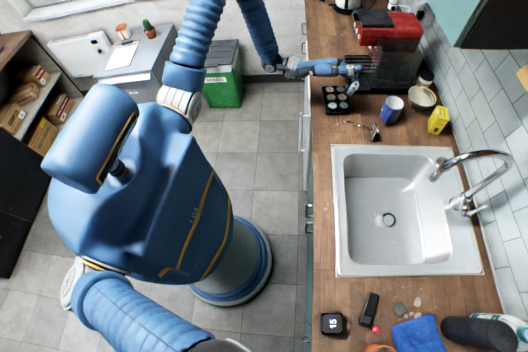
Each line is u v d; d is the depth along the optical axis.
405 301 0.736
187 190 0.744
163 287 1.705
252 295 1.528
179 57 0.692
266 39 0.855
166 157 0.688
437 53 1.084
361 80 1.135
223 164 2.107
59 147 0.401
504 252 0.695
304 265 1.680
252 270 1.454
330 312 0.754
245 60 2.266
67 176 0.400
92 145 0.426
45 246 1.940
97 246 0.540
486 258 0.755
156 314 0.366
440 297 0.725
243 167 2.073
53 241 1.954
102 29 1.985
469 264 0.753
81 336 1.583
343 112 1.070
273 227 1.824
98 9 1.819
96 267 0.530
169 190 0.649
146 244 0.585
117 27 1.839
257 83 2.490
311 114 1.110
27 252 1.931
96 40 1.980
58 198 0.555
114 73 1.726
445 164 0.622
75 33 2.013
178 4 1.796
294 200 1.899
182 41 0.679
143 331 0.328
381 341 0.693
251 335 1.511
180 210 0.723
